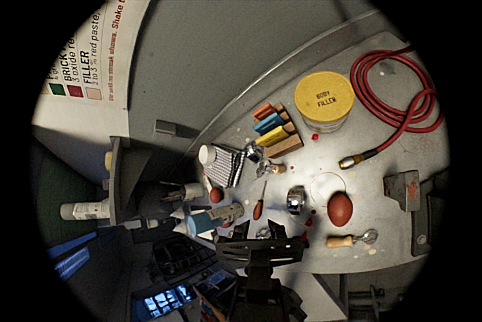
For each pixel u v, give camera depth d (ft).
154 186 3.570
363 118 0.487
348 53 0.431
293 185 0.905
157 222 2.636
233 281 4.098
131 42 0.261
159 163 2.198
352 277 1.500
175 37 0.383
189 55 0.550
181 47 0.468
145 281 4.558
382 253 0.282
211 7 0.257
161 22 0.251
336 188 0.651
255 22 0.389
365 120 0.478
